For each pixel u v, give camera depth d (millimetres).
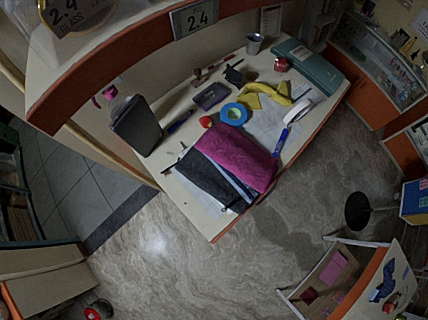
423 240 1087
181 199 459
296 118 515
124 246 1193
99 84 100
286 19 664
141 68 408
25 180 1313
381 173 1391
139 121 367
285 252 1198
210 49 540
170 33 110
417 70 693
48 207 1244
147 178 717
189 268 1162
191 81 555
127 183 1350
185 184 469
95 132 443
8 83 142
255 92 550
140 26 88
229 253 1202
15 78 135
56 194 1291
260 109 540
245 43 642
